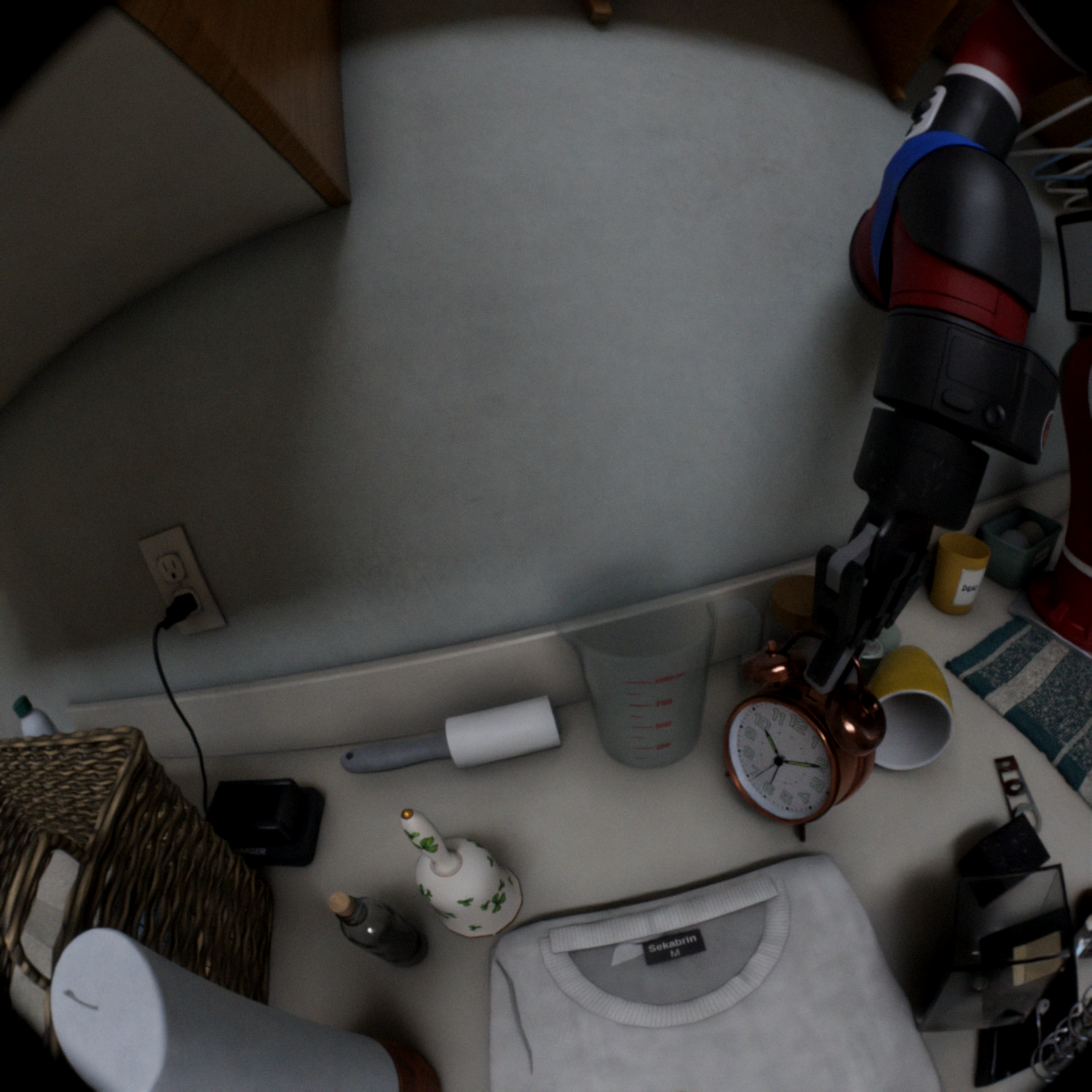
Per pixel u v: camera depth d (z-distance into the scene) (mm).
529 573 413
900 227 152
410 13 164
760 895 216
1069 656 300
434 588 401
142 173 90
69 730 375
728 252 320
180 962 116
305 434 322
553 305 320
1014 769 234
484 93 226
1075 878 111
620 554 422
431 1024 172
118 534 307
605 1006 167
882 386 185
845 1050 97
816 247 325
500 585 412
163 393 273
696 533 429
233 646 383
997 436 134
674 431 382
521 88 228
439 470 359
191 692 385
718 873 265
